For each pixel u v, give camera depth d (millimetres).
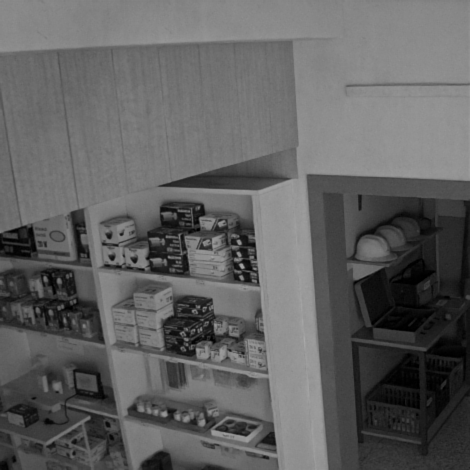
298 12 2407
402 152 2771
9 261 3845
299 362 3200
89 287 3666
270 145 2747
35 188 1778
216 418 3485
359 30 2686
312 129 2891
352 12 2674
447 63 2595
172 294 3442
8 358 3896
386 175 2826
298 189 3002
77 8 1561
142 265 3182
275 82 2729
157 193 3293
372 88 2711
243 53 2523
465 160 2682
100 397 3677
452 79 2606
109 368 3438
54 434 3422
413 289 5274
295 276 3099
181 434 3372
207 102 2375
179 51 2217
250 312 3283
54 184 1834
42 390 3784
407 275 5615
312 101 2853
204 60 2334
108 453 3911
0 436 4090
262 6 2215
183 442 3732
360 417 5103
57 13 1512
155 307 3240
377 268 4807
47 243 3413
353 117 2806
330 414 3280
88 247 3304
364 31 2679
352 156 2859
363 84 2747
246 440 3258
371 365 5297
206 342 3220
